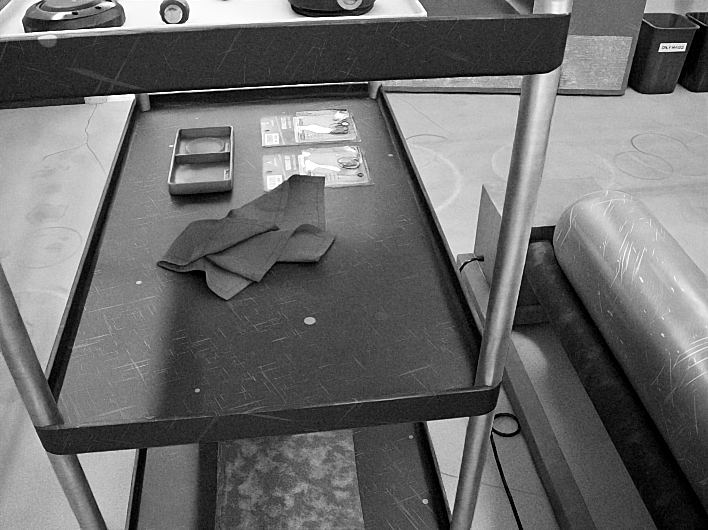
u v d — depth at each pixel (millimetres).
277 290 790
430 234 881
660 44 2377
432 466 999
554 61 448
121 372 685
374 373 685
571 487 1086
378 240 872
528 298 1435
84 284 791
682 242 1736
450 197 1909
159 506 952
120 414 640
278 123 1145
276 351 710
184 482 984
